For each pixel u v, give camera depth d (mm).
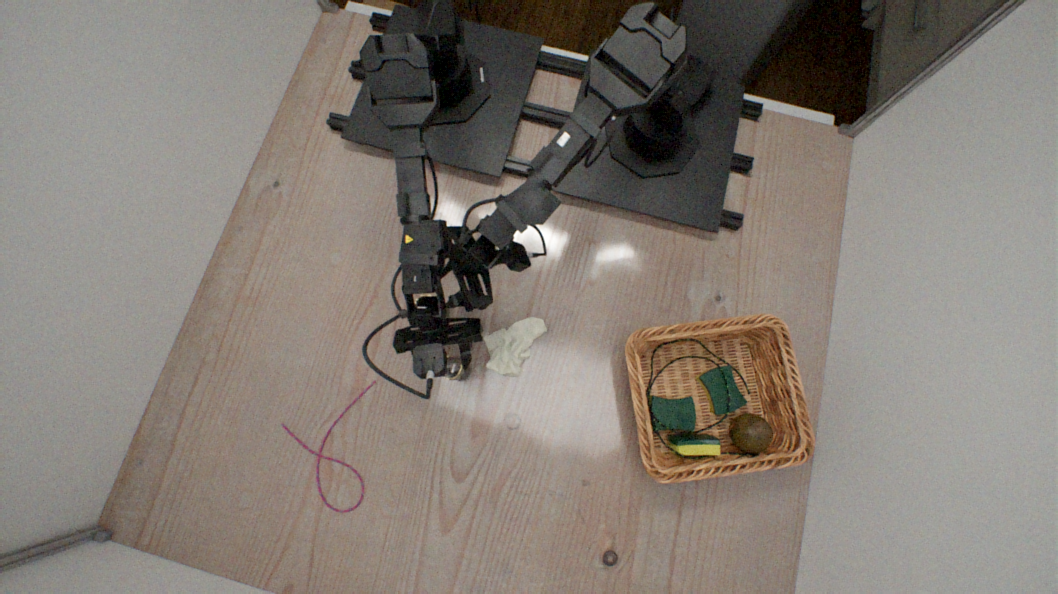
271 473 852
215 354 899
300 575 814
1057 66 572
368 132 969
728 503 849
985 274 603
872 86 1915
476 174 989
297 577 814
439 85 905
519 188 603
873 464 713
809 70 1957
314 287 931
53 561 721
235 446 861
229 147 913
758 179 994
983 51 702
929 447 620
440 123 968
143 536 825
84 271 697
